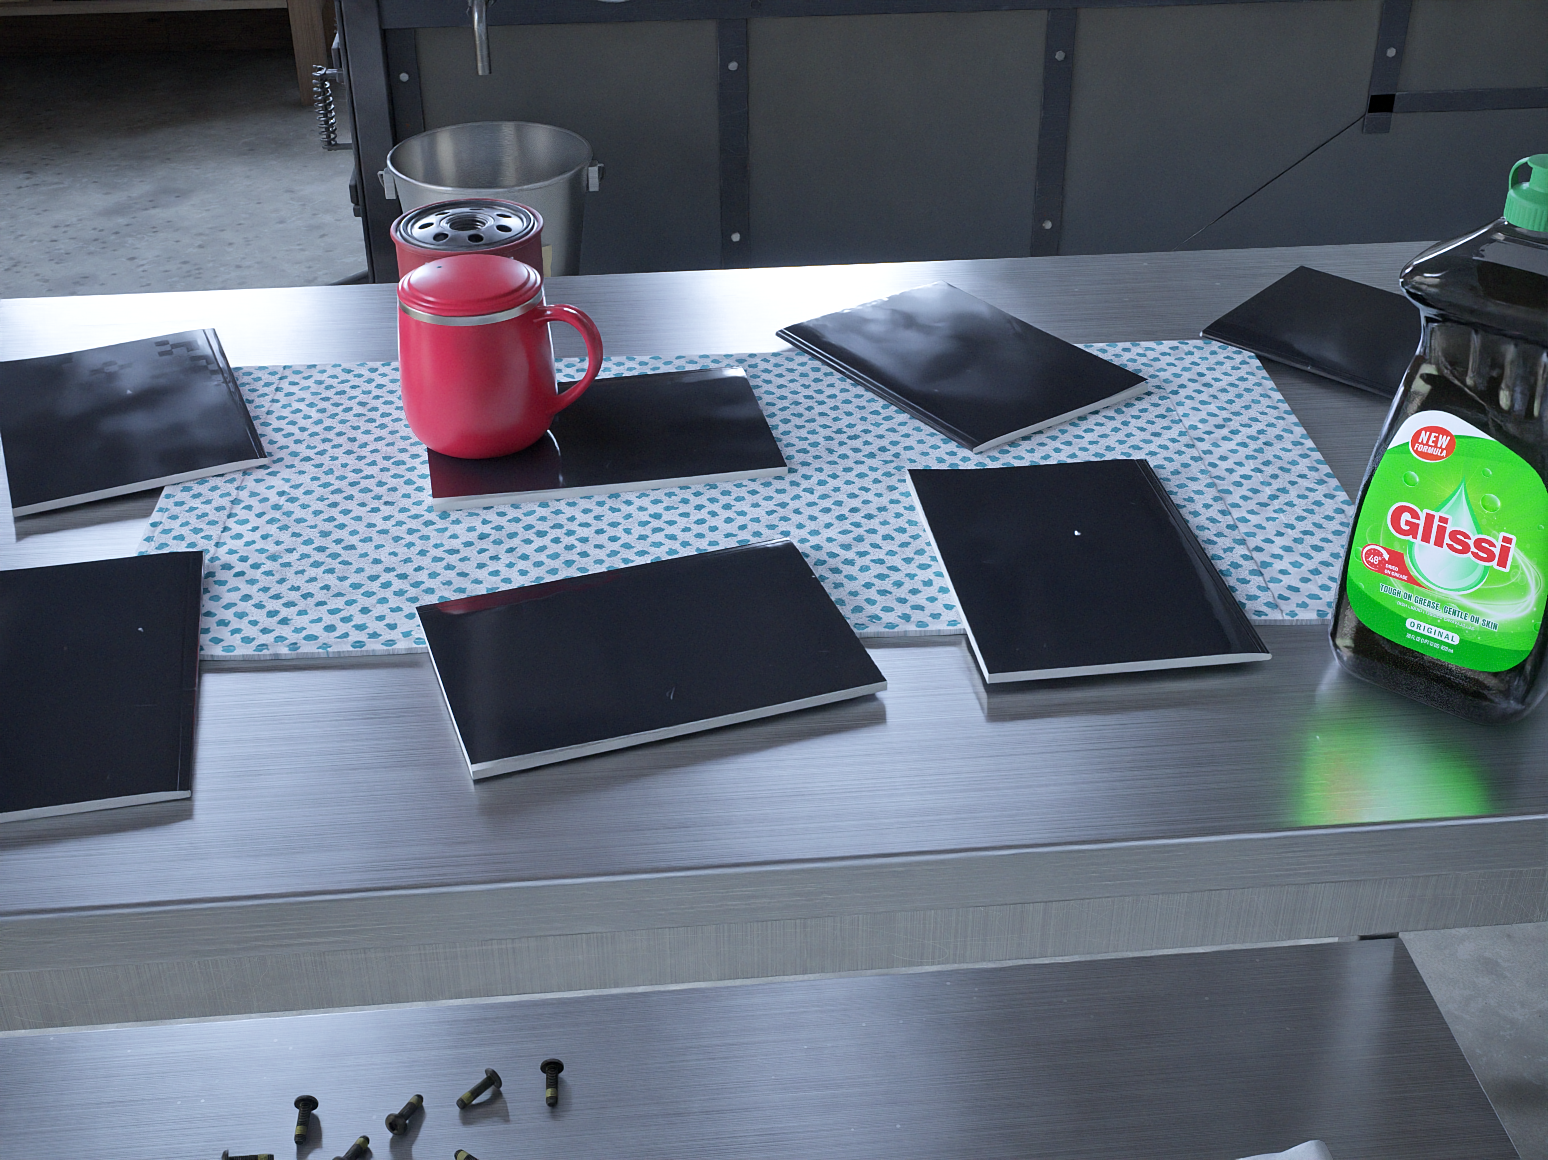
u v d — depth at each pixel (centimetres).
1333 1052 160.3
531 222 126.3
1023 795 87.9
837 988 167.0
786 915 85.4
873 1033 162.4
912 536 107.2
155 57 479.5
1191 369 125.6
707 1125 153.8
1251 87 270.7
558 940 92.7
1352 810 86.9
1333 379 124.3
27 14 429.0
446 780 89.0
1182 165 276.0
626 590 101.1
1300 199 280.7
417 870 83.6
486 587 102.8
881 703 94.2
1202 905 95.6
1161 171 276.2
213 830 86.0
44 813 86.7
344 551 106.0
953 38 262.8
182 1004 92.5
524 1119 154.4
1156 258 142.8
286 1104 155.8
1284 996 166.0
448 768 89.8
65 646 96.9
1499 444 85.8
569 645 96.9
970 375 123.5
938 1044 161.3
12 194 396.8
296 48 438.8
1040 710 93.6
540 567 104.5
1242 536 107.1
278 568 104.5
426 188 233.1
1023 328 129.7
